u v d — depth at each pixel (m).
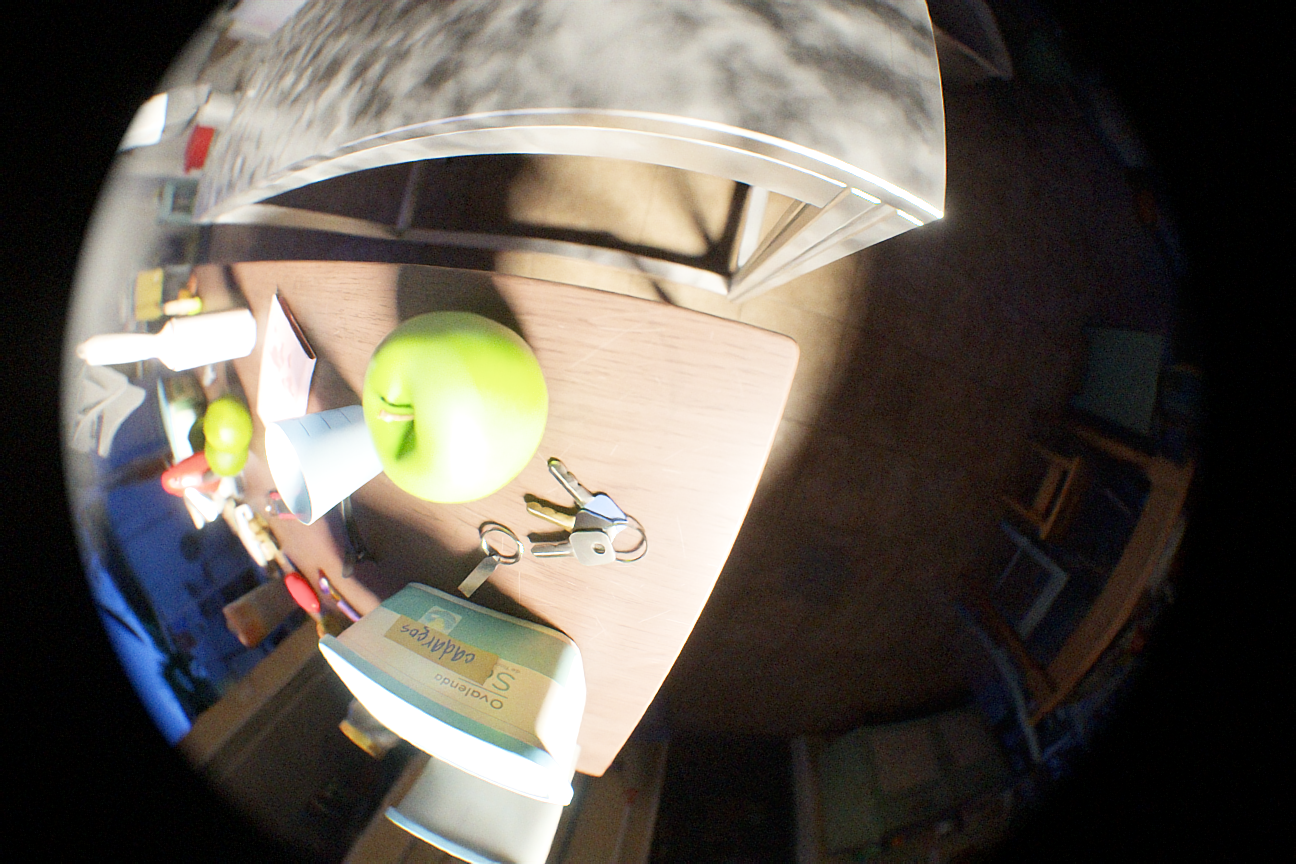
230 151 0.147
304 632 1.080
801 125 0.093
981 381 0.754
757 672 1.156
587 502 0.175
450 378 0.098
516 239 0.787
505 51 0.100
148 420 1.154
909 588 0.953
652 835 0.746
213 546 2.159
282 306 0.194
